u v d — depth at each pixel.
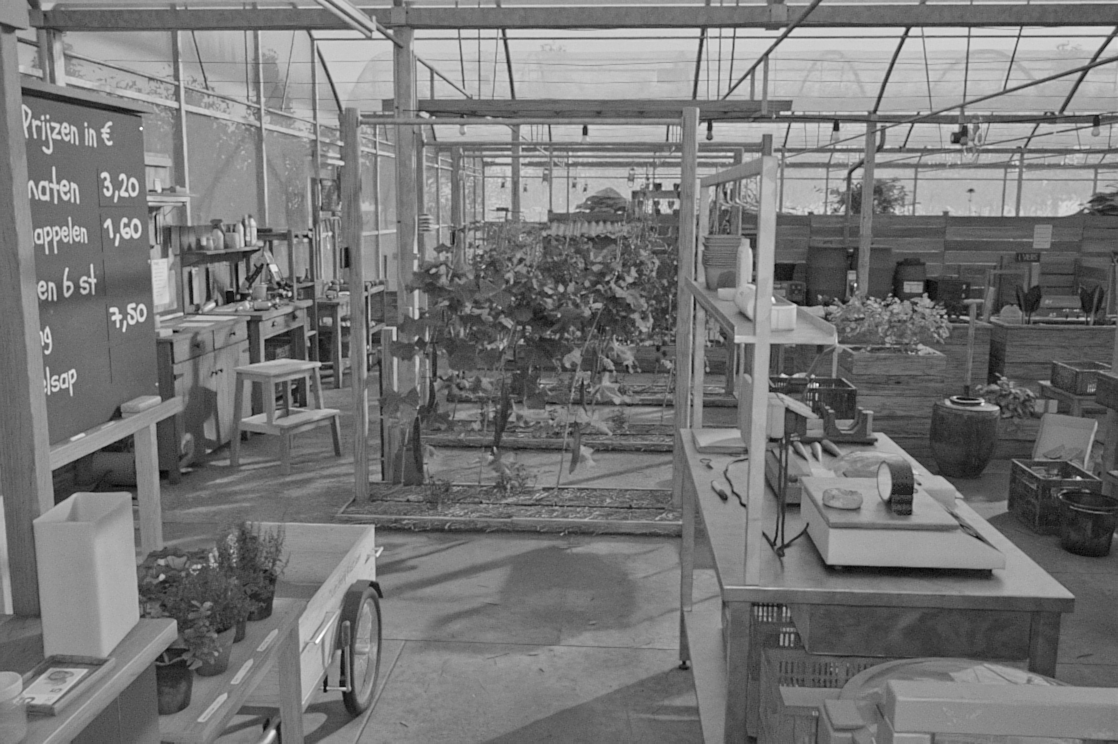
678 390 5.148
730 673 2.048
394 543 4.848
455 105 5.760
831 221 12.733
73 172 2.091
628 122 4.956
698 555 4.710
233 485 5.827
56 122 2.024
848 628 2.119
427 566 4.537
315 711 3.231
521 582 4.355
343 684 2.986
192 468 6.198
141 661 1.647
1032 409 6.482
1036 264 11.683
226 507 5.403
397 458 5.666
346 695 3.041
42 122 1.975
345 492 5.699
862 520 2.059
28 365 1.719
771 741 2.318
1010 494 5.394
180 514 5.277
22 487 1.756
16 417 1.735
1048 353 8.001
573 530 5.007
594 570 4.506
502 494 5.469
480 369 10.009
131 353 2.352
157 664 1.990
